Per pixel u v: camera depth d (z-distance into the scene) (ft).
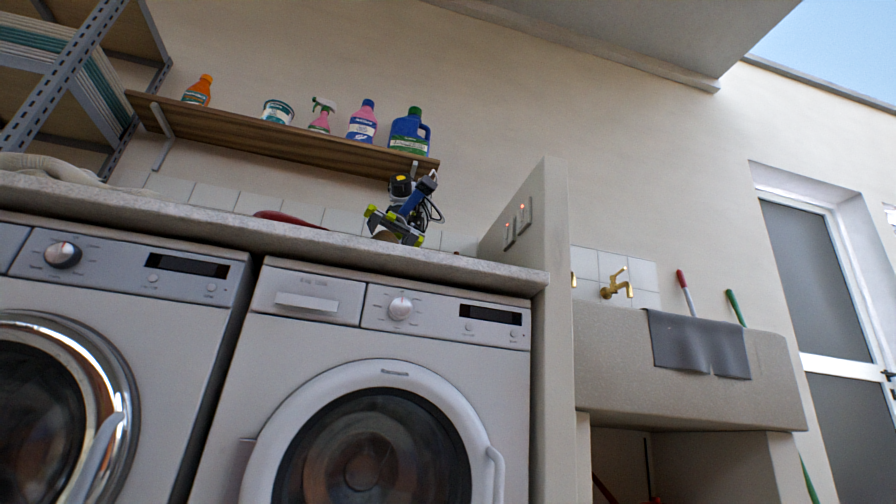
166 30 5.664
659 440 4.999
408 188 3.645
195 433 2.467
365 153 5.098
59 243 2.502
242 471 2.283
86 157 4.683
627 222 6.525
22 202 2.591
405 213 3.598
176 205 2.645
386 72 6.435
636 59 8.100
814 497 4.755
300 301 2.743
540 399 2.981
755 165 8.214
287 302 2.717
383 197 5.526
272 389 2.574
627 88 7.930
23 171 2.695
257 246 2.940
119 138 4.856
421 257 2.968
